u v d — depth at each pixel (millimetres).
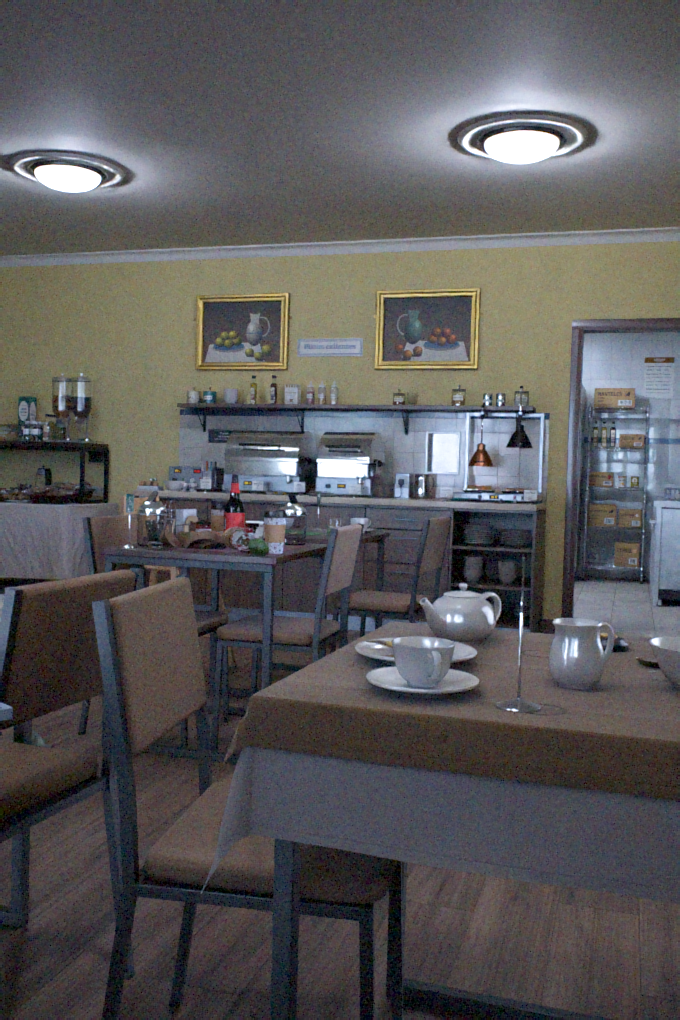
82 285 7610
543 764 1181
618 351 10091
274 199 5889
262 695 1306
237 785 1296
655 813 1146
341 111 4411
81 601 1776
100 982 1974
